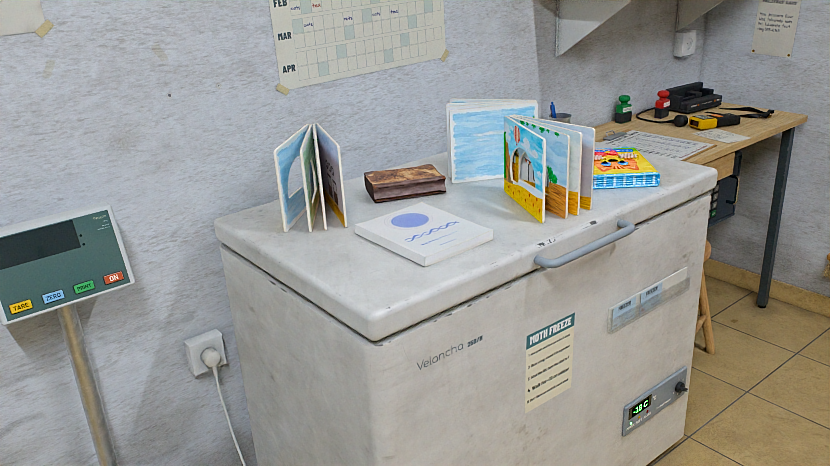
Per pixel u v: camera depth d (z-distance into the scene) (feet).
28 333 4.950
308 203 4.904
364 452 4.400
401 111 6.442
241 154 5.580
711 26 9.032
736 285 9.760
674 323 6.039
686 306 6.090
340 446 4.661
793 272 9.106
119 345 5.387
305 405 4.932
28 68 4.507
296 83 5.704
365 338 4.053
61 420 5.267
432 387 4.342
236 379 6.128
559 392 5.227
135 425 5.652
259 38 5.410
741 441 6.905
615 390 5.730
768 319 8.925
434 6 6.345
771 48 8.529
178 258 5.491
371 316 3.885
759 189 9.146
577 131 4.804
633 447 6.194
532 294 4.707
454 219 4.890
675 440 6.682
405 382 4.181
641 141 7.526
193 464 6.092
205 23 5.125
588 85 7.976
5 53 4.407
